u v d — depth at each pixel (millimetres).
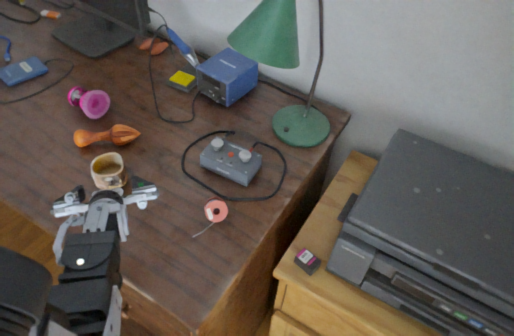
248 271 912
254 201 873
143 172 910
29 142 951
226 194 881
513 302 690
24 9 1363
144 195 720
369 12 918
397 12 885
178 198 866
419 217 791
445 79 921
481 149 981
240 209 856
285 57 725
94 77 1134
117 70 1162
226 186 896
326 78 1093
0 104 1035
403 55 938
